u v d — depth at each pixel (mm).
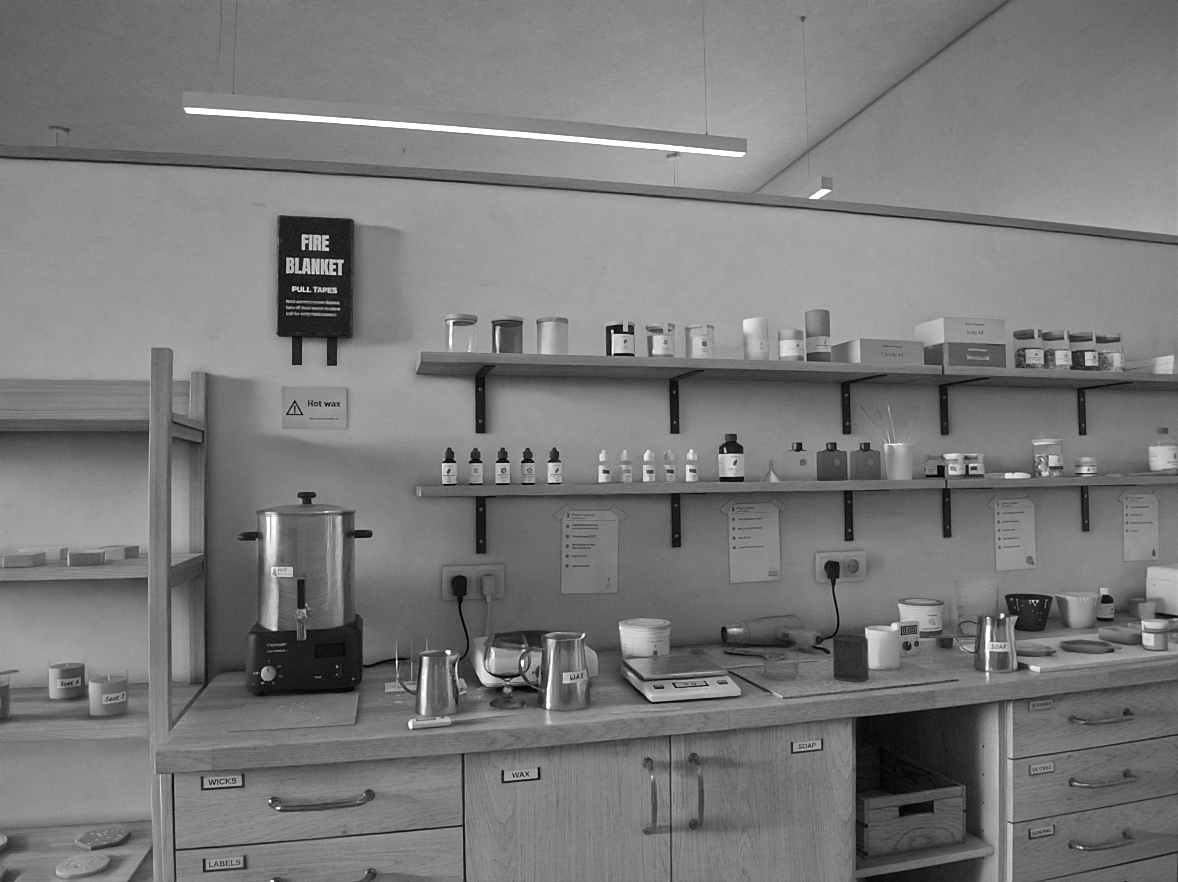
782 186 6104
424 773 1509
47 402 1893
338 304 2032
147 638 1931
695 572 2268
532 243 2198
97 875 1604
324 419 2050
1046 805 1832
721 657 2089
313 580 1768
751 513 2313
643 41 4253
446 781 1518
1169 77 3029
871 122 4982
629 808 1598
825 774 1702
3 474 1870
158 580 1580
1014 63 3820
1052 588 2551
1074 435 2597
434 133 5372
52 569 1559
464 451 2132
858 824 1816
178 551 1957
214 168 2013
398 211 2118
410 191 2127
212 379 1992
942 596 2453
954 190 4260
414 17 3989
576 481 2199
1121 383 2444
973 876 1895
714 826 1639
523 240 2193
